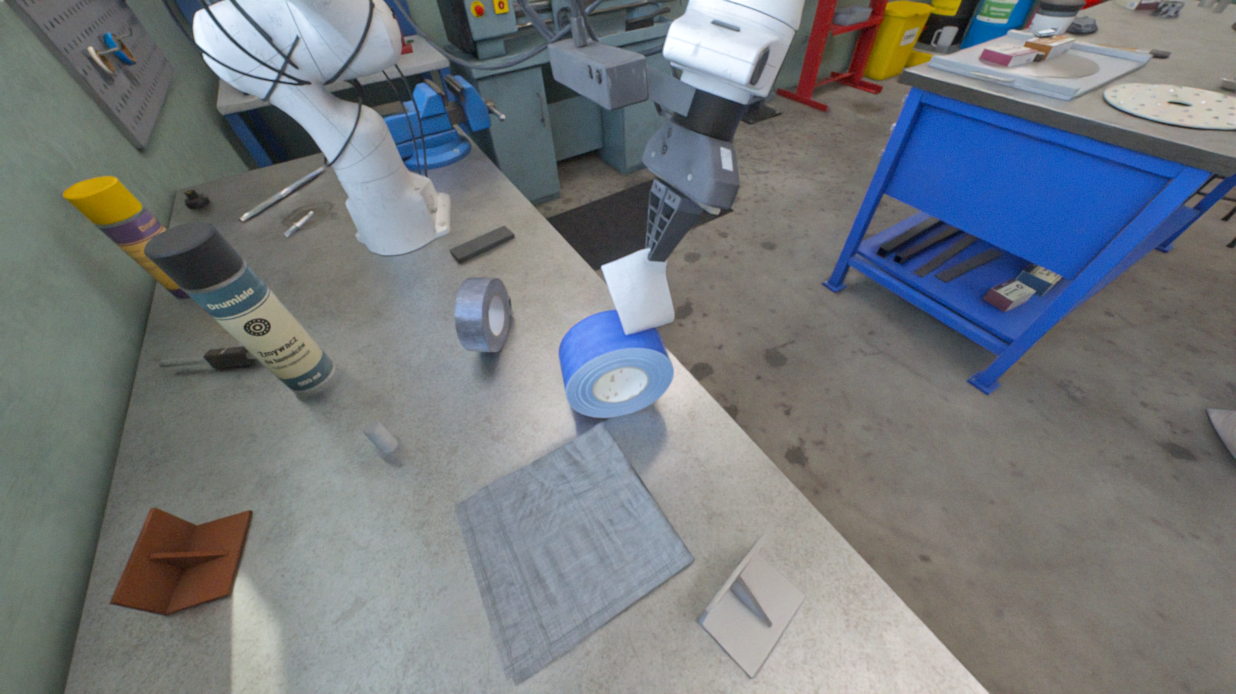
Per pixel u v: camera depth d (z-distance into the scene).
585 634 0.393
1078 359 1.665
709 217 2.447
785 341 1.800
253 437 0.558
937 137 1.423
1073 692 1.018
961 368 1.663
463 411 0.570
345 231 0.883
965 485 1.359
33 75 0.753
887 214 2.390
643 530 0.451
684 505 0.472
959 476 1.380
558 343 0.644
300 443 0.549
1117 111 1.087
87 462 0.518
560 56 0.324
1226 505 1.282
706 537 0.449
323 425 0.565
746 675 0.371
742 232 2.341
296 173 1.076
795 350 1.764
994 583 1.176
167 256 0.426
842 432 1.504
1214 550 1.204
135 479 0.526
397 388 0.601
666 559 0.431
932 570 1.204
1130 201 1.111
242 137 1.664
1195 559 1.191
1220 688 1.011
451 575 0.436
